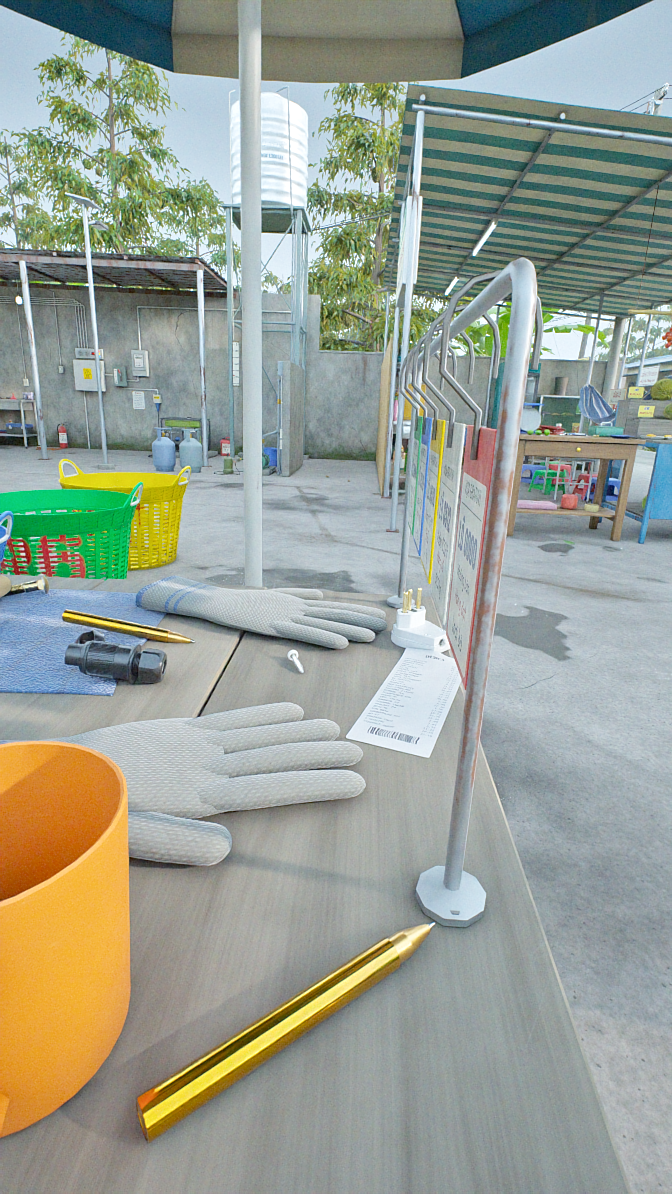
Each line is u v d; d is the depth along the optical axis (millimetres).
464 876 270
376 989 225
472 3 1609
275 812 319
